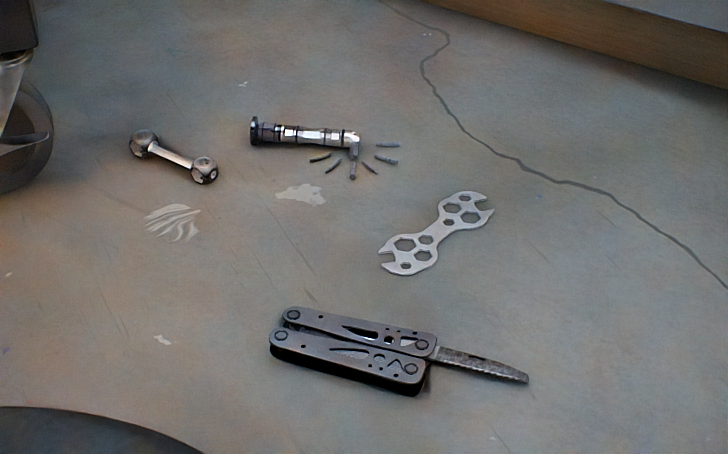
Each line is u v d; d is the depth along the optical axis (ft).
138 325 2.447
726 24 2.951
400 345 2.321
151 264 2.624
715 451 2.141
